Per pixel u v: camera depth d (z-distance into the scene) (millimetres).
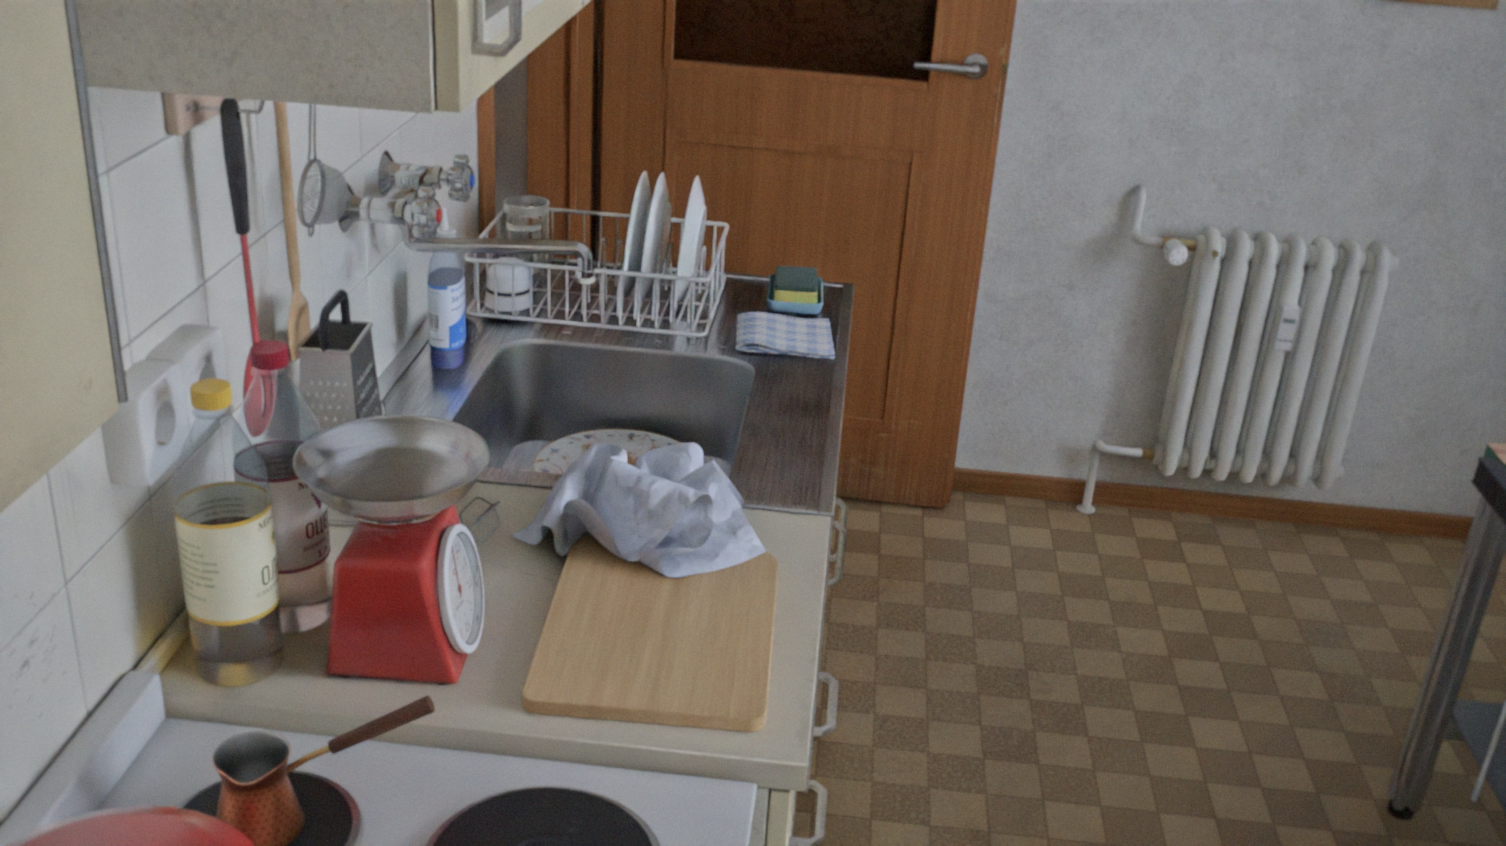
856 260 3282
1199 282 3219
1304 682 2969
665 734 1307
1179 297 3377
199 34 1054
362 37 1044
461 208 2268
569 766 1290
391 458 1377
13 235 510
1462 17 3059
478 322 2147
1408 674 3017
